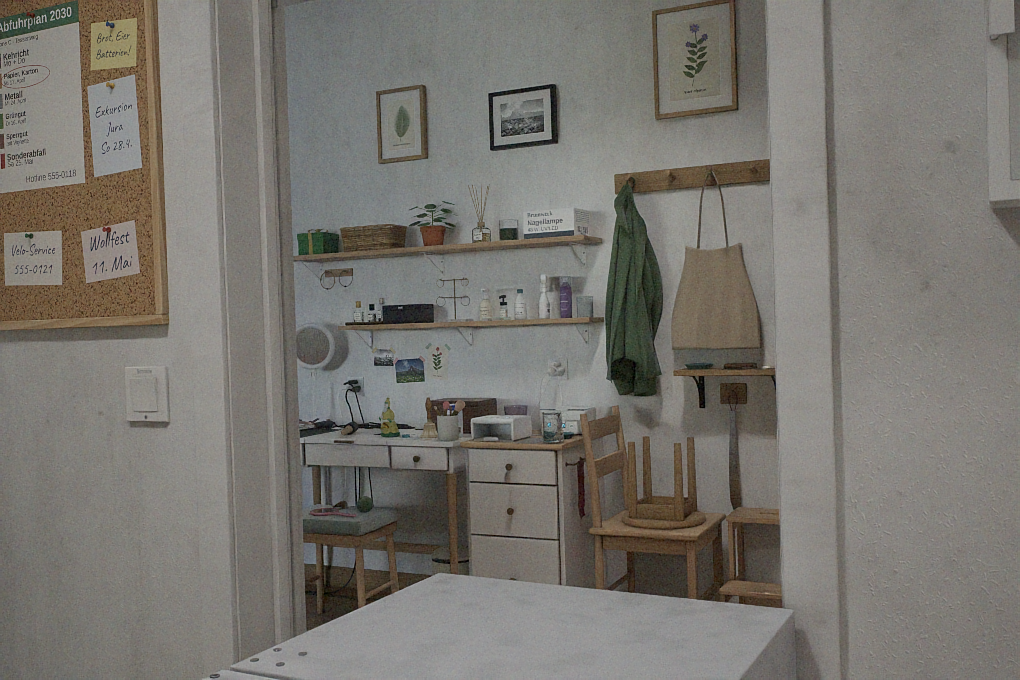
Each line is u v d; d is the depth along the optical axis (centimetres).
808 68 113.0
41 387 170.3
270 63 160.8
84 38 161.9
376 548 445.8
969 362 108.0
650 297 385.3
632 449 360.2
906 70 109.8
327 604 433.1
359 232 432.9
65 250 165.2
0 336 174.4
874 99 111.3
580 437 382.2
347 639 108.3
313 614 418.5
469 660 100.3
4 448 174.7
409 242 442.6
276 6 166.0
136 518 161.6
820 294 113.1
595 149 403.6
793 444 114.9
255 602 156.2
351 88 453.5
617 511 404.0
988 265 106.9
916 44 109.3
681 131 388.1
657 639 104.9
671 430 393.3
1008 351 106.3
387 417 403.6
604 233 403.0
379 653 103.3
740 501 380.2
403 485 447.6
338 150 457.6
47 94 165.8
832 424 113.0
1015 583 106.6
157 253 155.9
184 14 152.4
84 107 162.3
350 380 452.6
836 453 114.2
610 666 97.2
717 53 379.1
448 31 431.1
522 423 380.7
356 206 454.2
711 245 384.3
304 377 469.6
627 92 397.1
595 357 406.2
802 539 114.8
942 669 110.0
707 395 386.7
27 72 167.7
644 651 101.3
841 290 113.5
